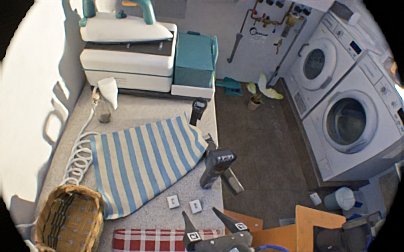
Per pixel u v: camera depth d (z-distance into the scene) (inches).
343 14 48.90
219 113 70.99
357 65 43.87
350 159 45.06
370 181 57.29
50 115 16.83
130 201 16.21
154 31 19.58
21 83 12.38
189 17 59.26
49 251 11.13
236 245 10.56
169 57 19.93
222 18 59.66
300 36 64.54
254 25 58.85
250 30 58.78
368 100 39.59
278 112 76.77
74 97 21.28
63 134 18.90
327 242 15.54
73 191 13.37
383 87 35.50
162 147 19.96
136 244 14.36
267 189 56.73
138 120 21.52
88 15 17.52
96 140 18.73
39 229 11.06
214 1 54.89
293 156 65.40
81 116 20.52
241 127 68.90
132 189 16.92
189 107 23.93
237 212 51.38
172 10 56.88
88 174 17.12
